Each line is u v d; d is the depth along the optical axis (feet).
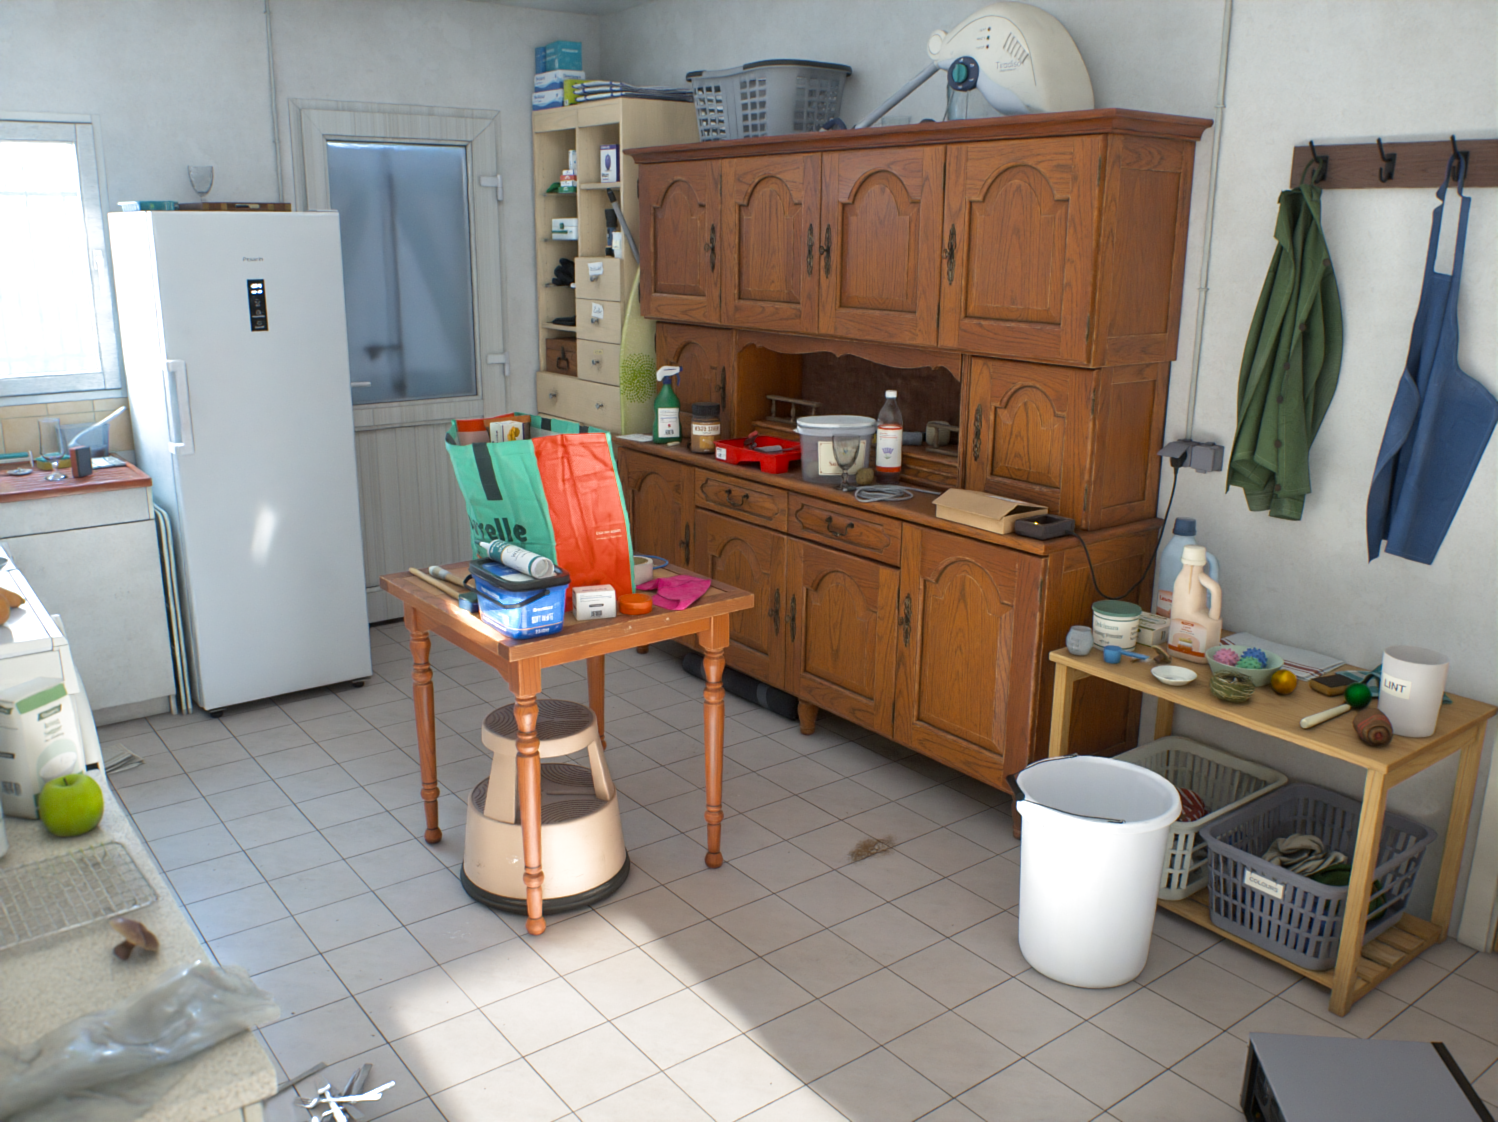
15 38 13.029
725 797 11.944
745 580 13.607
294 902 9.982
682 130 15.493
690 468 14.112
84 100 13.559
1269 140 9.768
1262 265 9.987
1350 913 8.400
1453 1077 7.234
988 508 10.589
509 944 9.436
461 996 8.780
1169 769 11.159
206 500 13.113
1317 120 9.433
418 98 15.834
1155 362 10.642
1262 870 8.970
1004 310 10.609
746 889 10.269
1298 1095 6.981
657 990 8.880
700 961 9.242
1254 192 9.940
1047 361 10.390
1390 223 9.121
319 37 14.932
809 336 12.775
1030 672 10.504
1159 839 8.664
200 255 12.550
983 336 10.811
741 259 13.410
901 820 11.500
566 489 9.375
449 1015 8.563
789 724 13.731
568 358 16.959
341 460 13.921
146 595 13.304
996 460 11.217
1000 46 10.455
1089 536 10.462
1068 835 8.615
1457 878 9.360
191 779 12.196
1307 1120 6.778
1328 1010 8.644
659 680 15.043
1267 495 10.073
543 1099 7.735
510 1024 8.474
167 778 12.210
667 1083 7.897
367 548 16.727
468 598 9.413
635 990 8.877
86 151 13.626
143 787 12.003
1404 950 9.172
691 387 14.832
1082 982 8.895
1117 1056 8.175
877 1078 7.958
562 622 8.969
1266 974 9.090
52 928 4.437
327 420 13.725
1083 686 10.982
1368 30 9.015
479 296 16.854
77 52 13.413
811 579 12.673
